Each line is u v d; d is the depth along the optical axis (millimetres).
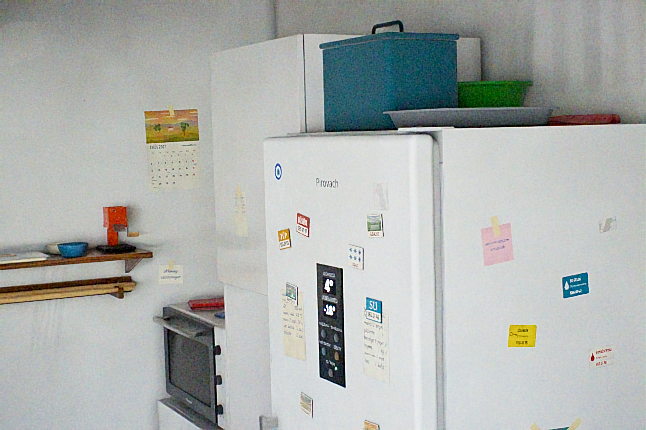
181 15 3838
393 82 2253
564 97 2567
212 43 3903
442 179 1952
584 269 2128
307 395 2370
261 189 2828
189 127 3880
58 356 3702
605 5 2419
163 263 3866
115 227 3622
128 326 3818
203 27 3882
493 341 2028
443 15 3008
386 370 2044
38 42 3599
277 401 2521
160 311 3873
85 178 3707
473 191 1983
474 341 2006
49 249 3583
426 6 3083
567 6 2535
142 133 3796
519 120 2109
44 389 3685
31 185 3619
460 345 1991
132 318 3823
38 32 3596
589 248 2130
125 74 3752
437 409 1981
